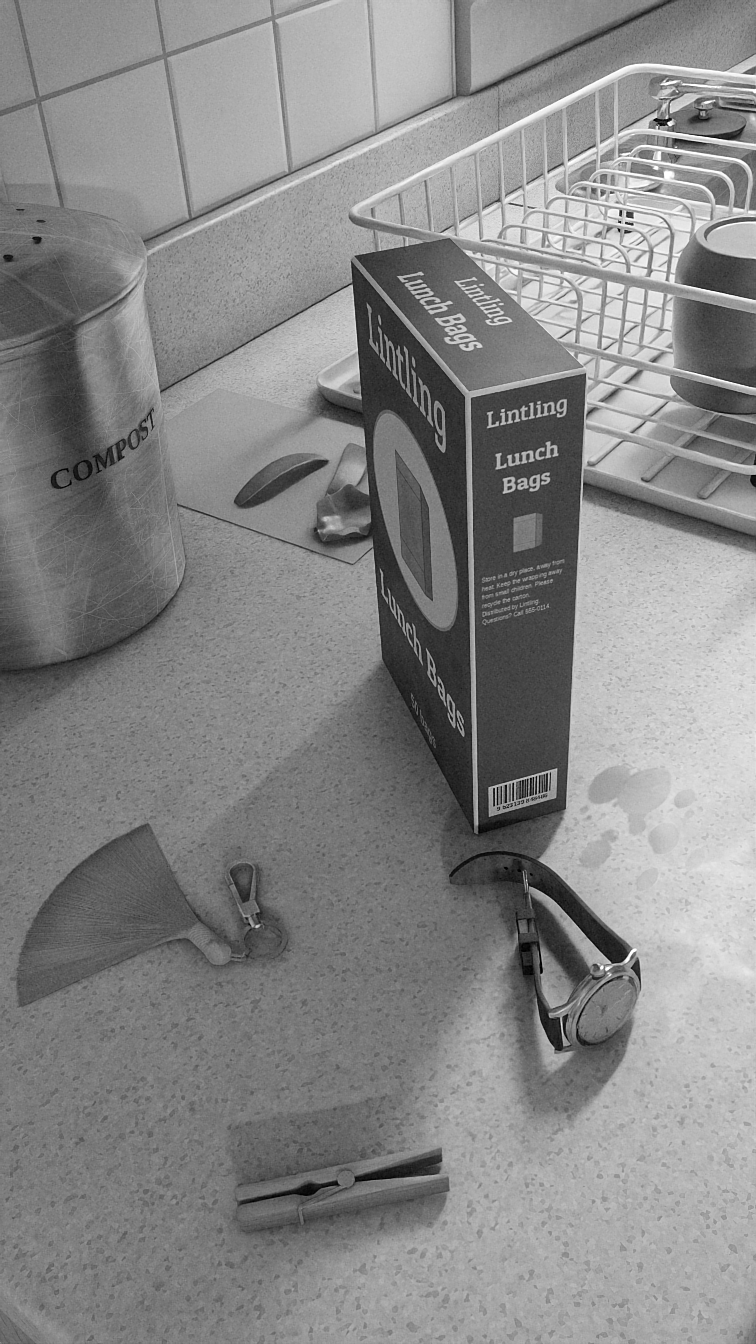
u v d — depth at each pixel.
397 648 0.612
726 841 0.544
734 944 0.502
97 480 0.616
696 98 1.368
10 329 0.549
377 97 1.001
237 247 0.917
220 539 0.754
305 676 0.649
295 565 0.728
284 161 0.943
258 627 0.684
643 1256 0.409
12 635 0.648
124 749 0.615
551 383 0.424
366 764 0.596
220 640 0.677
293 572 0.722
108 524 0.634
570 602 0.487
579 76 1.199
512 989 0.492
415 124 1.032
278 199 0.933
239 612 0.696
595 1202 0.424
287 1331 0.398
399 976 0.501
